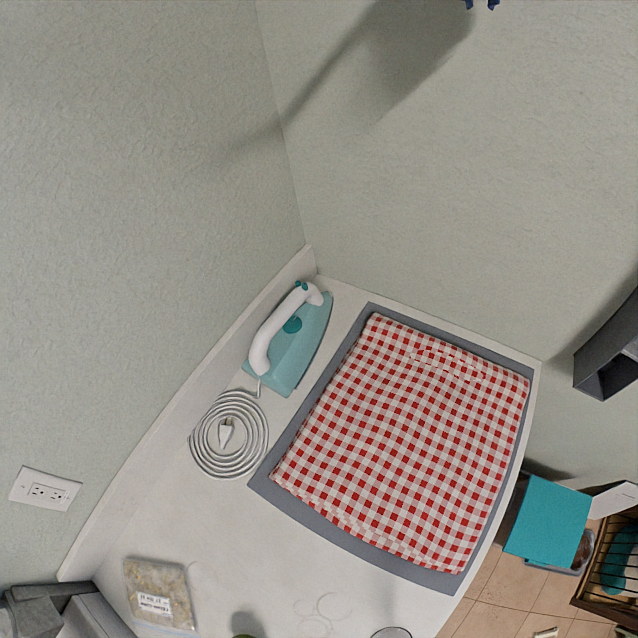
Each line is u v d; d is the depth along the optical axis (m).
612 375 0.335
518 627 0.516
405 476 0.406
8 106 0.082
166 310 0.385
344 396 0.507
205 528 0.390
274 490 0.424
